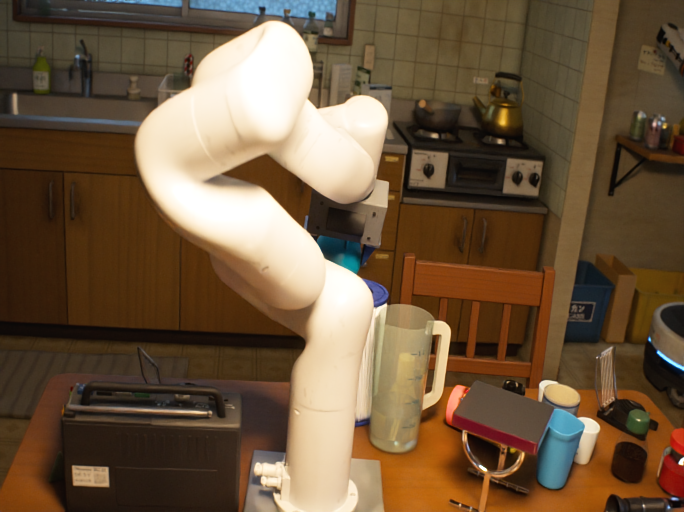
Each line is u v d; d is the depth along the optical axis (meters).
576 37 2.784
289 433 1.032
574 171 2.833
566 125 2.860
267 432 1.255
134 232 2.822
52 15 3.084
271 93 0.736
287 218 0.850
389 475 1.184
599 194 3.628
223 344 3.087
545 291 1.801
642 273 3.735
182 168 0.766
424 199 2.925
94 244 2.815
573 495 1.181
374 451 1.239
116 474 0.999
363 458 1.218
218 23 3.194
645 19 3.385
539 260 3.098
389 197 2.912
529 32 3.274
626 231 3.710
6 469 2.210
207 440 1.001
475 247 3.026
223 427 1.000
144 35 3.119
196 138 0.746
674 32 3.018
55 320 2.886
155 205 0.775
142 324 2.940
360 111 1.125
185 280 2.907
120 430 0.980
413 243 2.985
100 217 2.786
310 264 0.879
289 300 0.887
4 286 2.816
